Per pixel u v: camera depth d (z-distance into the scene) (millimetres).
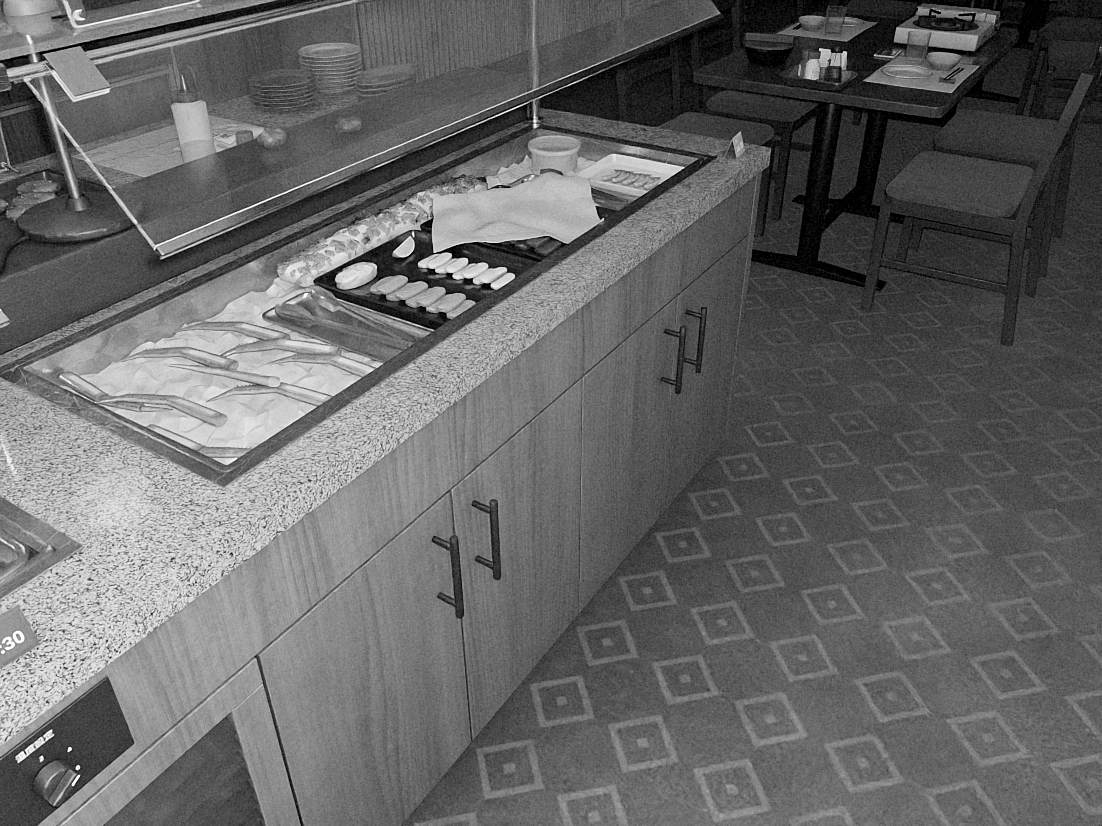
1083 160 4436
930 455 2483
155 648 925
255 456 1069
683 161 1948
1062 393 2731
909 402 2699
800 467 2445
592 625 1988
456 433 1280
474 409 1301
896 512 2289
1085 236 3685
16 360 1257
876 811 1619
